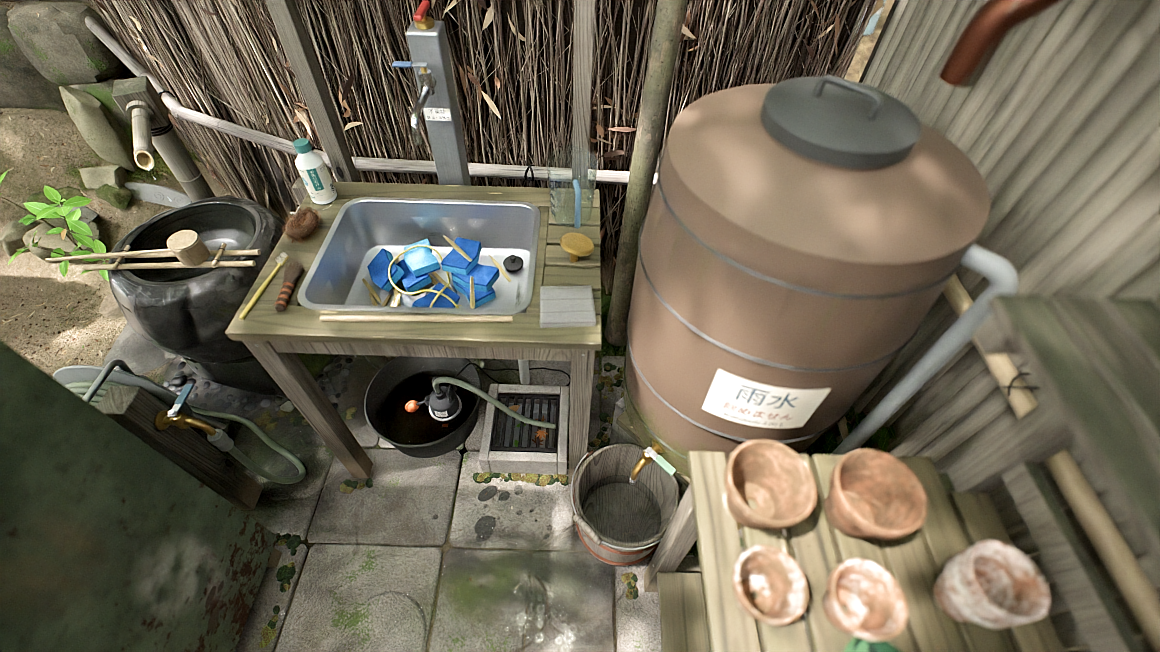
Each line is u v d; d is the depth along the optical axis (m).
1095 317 0.500
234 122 1.890
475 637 1.313
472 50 1.384
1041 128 0.814
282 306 1.009
